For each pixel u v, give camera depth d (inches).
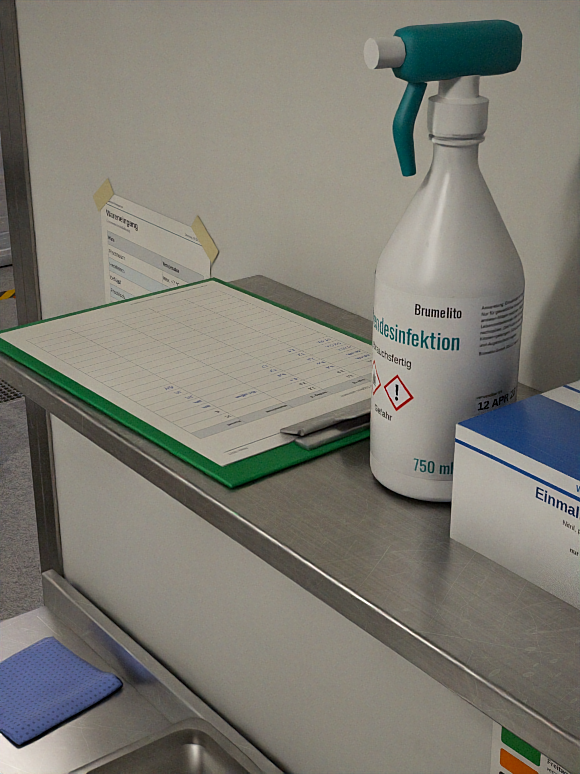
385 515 28.83
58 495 64.93
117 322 40.02
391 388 28.69
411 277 27.45
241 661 53.59
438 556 27.16
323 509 29.09
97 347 38.03
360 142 39.17
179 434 32.40
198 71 45.31
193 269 48.83
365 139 38.95
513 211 34.74
